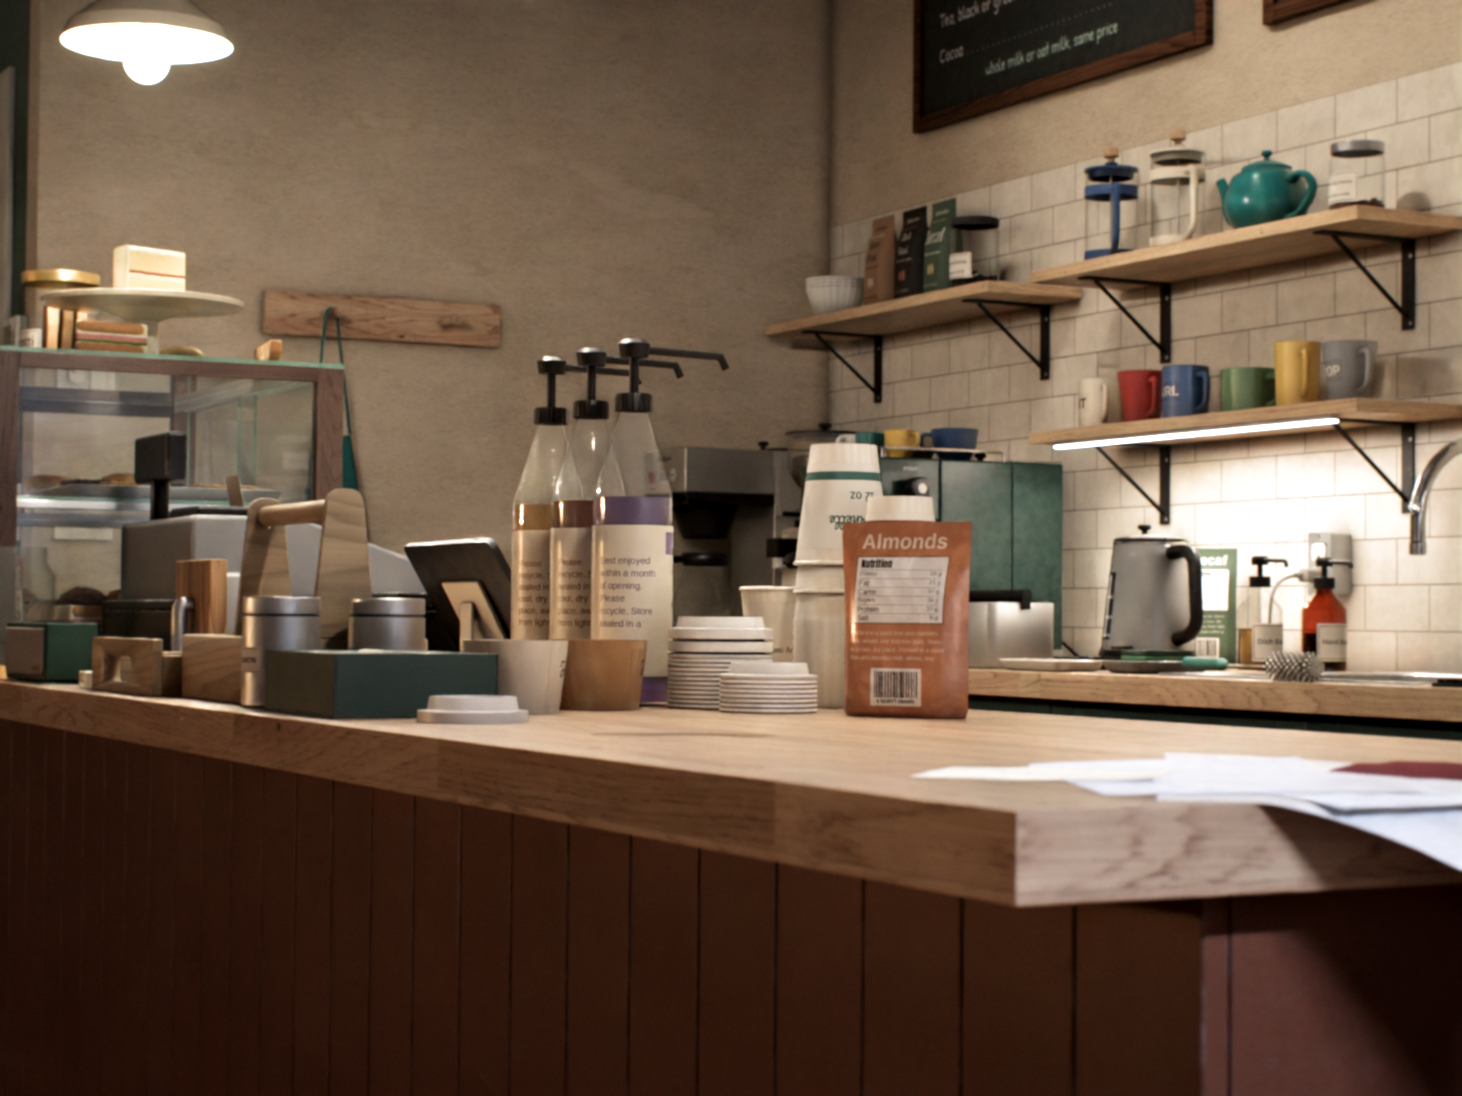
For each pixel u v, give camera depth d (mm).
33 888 3228
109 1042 2872
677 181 5712
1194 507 4669
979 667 4244
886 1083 1382
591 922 1726
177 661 2452
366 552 2279
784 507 5499
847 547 2128
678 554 5692
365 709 1984
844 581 2128
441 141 5455
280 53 5295
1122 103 4892
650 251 5677
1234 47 4595
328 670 1985
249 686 2159
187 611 2880
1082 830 1090
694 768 1359
